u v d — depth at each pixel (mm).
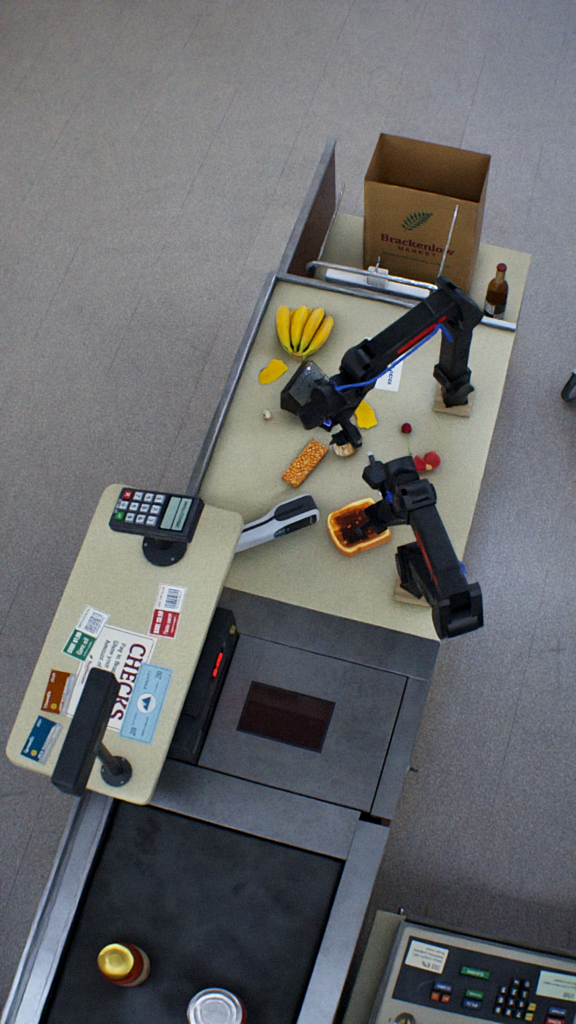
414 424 2666
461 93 4328
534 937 2933
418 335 2272
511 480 3555
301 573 2514
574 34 4487
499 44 4461
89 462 3652
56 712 2169
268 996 2113
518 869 3023
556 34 4488
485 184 2979
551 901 2976
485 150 4181
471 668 3293
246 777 2318
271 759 2333
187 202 4120
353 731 2351
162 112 4345
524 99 4305
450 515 2559
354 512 2549
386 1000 2104
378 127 4253
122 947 2012
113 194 4158
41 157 4272
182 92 4393
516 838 3063
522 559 3436
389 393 2706
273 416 2692
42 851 3104
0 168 4260
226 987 2124
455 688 3268
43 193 4183
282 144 4231
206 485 2620
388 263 3220
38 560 3508
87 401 3755
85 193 4169
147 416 3717
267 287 2828
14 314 3932
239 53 4486
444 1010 2087
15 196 4186
